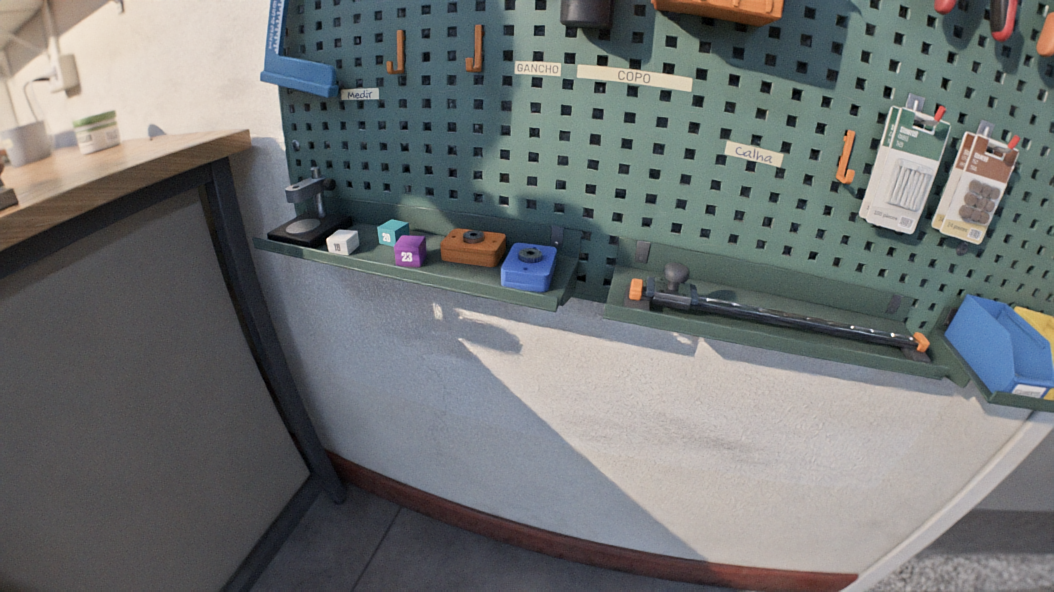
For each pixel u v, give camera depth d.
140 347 0.407
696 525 0.645
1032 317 0.266
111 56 0.522
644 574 0.766
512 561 0.809
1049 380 0.208
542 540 0.789
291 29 0.388
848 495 0.512
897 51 0.236
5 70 0.725
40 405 0.268
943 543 0.638
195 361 0.504
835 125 0.288
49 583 0.244
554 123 0.371
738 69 0.296
